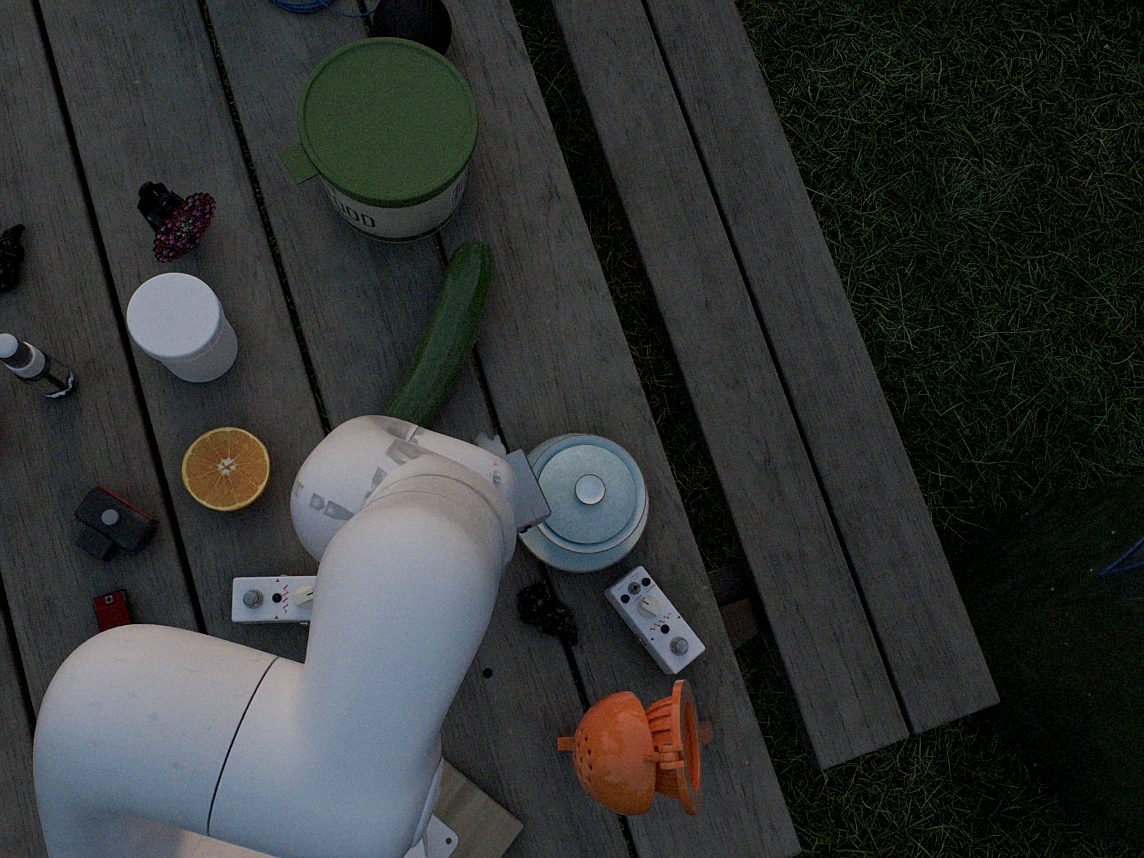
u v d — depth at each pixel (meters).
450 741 0.868
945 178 1.883
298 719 0.420
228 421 0.896
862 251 1.831
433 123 0.853
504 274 0.956
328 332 0.923
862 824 1.615
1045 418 1.810
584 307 0.960
